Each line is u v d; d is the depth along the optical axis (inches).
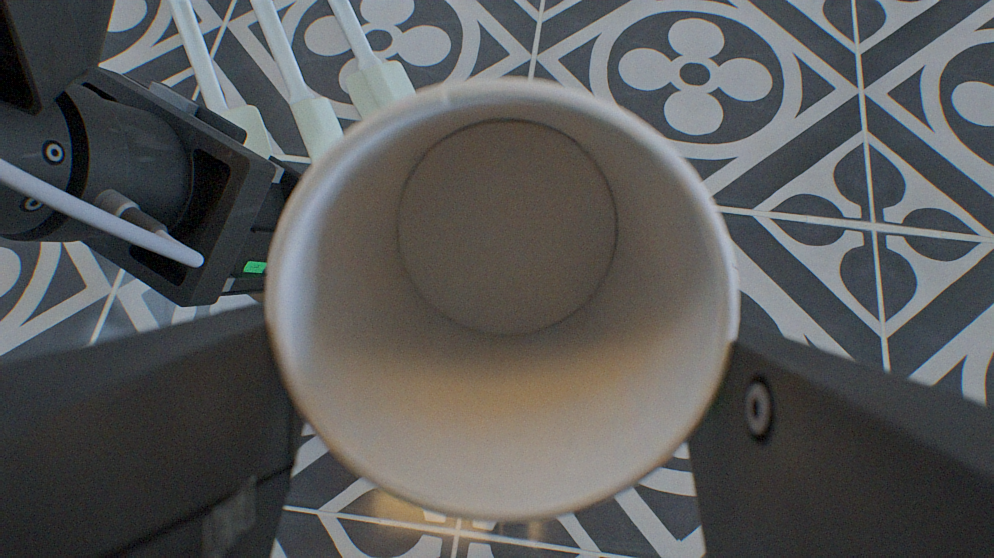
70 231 9.71
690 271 3.76
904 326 18.40
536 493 3.90
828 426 2.44
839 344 18.20
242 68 22.18
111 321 18.53
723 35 22.71
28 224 9.18
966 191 20.16
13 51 7.77
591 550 16.09
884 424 2.09
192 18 22.65
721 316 3.42
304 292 3.68
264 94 21.74
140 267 11.62
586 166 5.24
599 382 4.59
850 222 19.74
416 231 5.43
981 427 2.05
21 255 19.37
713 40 22.62
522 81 3.08
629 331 4.68
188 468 2.63
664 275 4.26
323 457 17.00
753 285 18.92
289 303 3.49
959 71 22.03
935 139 20.93
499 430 4.49
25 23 7.37
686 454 17.01
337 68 22.17
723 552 3.48
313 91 21.78
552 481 3.96
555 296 5.59
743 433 3.26
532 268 5.51
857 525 2.22
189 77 22.03
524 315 5.65
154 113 11.39
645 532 16.25
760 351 3.14
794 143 20.89
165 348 2.66
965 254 19.30
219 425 2.90
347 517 16.41
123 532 2.18
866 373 2.77
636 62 22.24
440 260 5.50
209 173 11.63
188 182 11.29
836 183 20.29
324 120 20.72
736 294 3.38
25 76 8.40
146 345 2.71
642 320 4.55
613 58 22.31
